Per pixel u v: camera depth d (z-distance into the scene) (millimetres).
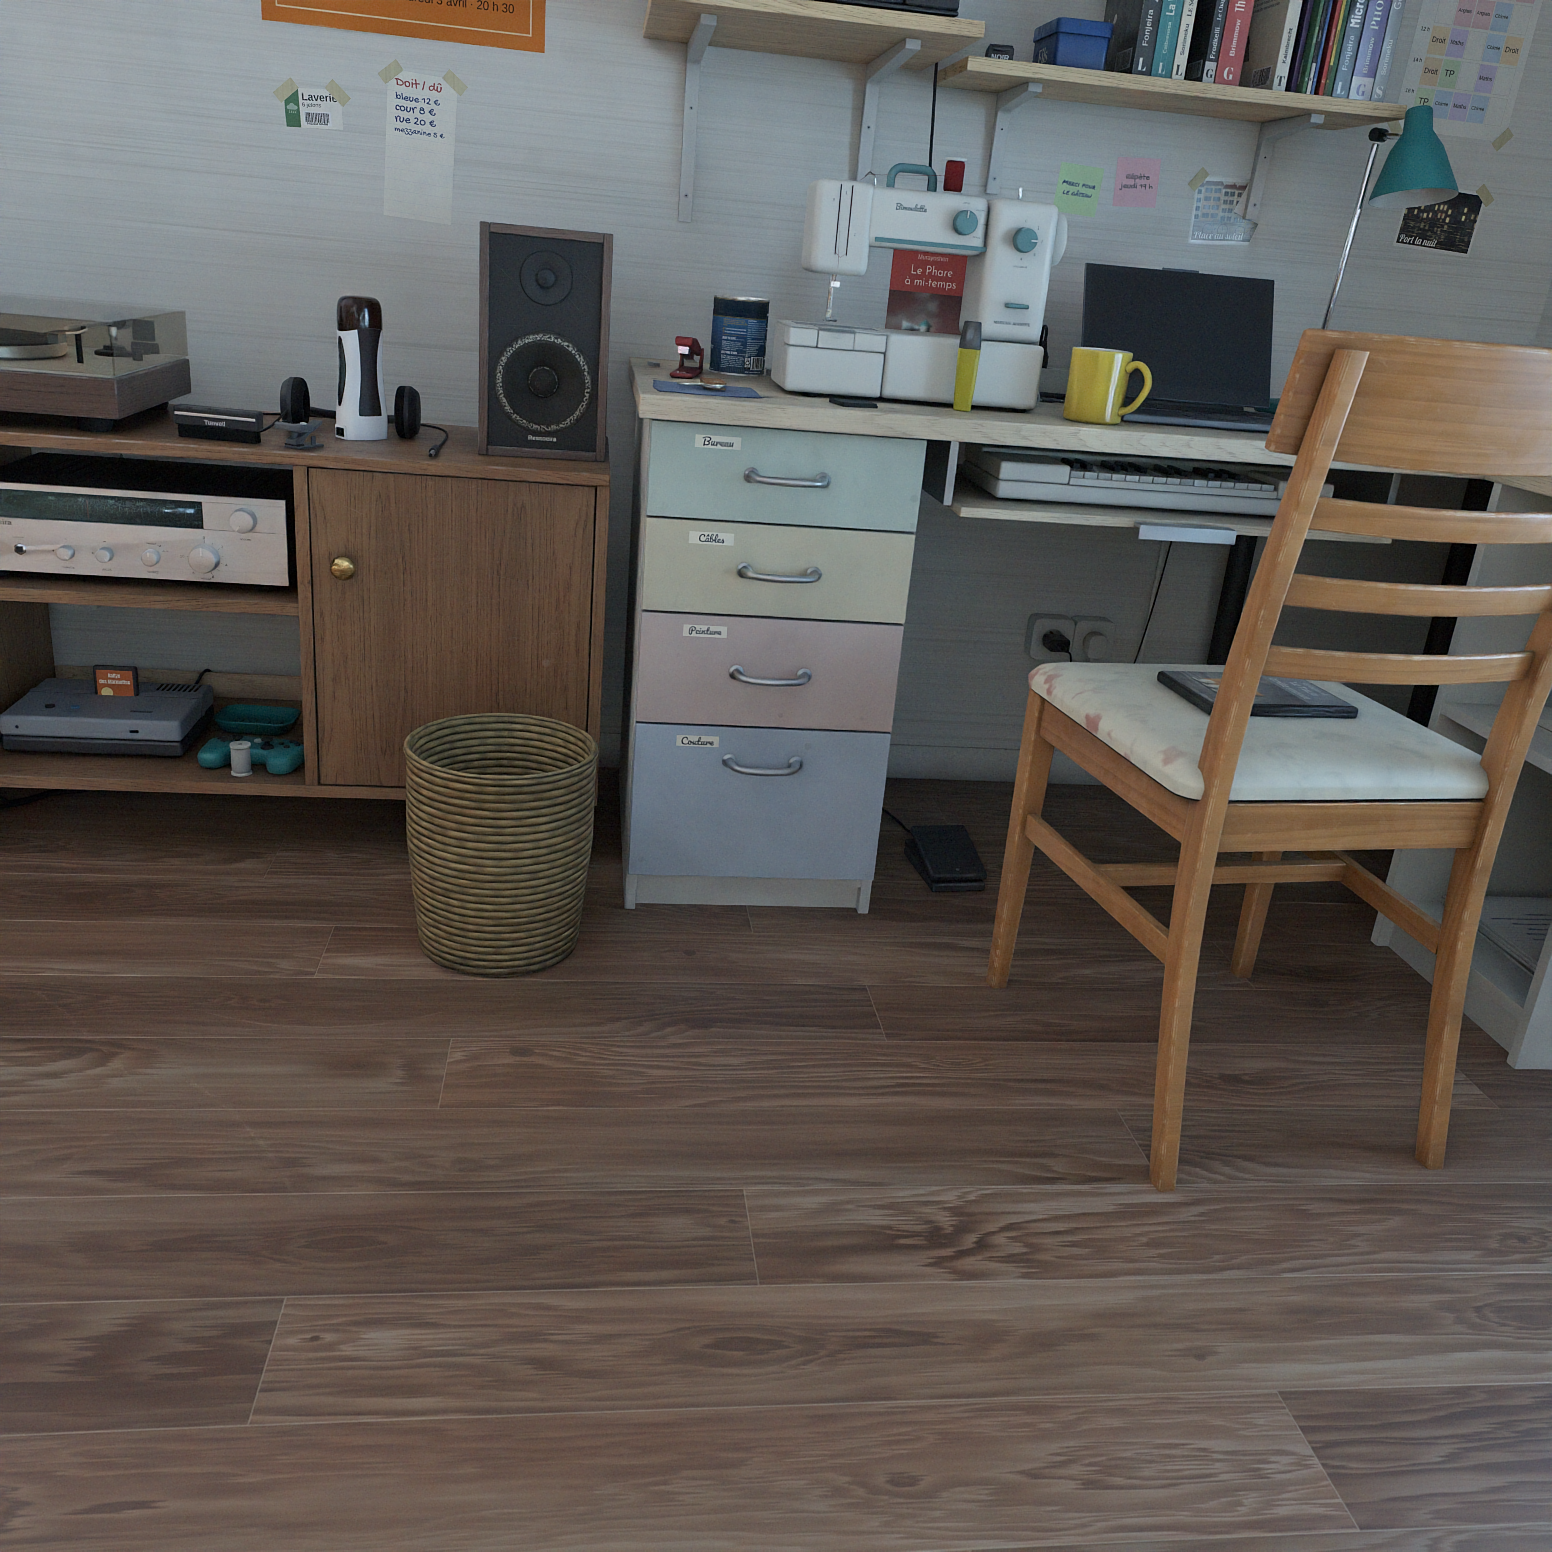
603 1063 1630
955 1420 1169
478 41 2109
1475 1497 1144
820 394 1924
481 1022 1692
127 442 1791
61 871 1973
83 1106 1469
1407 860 2074
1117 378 1833
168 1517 1021
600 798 2411
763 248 2270
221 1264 1267
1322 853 1783
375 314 1927
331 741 1978
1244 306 2144
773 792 1960
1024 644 2581
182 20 2052
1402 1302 1360
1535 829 2083
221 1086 1523
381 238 2191
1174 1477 1134
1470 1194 1539
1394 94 2310
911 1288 1316
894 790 2575
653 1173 1445
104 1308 1206
